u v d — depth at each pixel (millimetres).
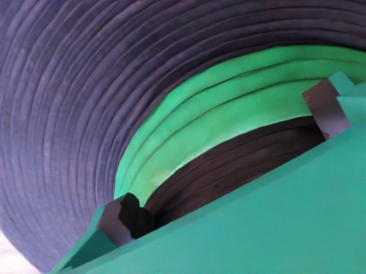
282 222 62
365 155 62
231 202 76
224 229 70
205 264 65
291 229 59
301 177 68
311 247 54
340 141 70
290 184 69
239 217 70
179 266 69
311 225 57
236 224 69
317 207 60
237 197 76
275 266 55
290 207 64
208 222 75
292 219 61
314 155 71
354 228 51
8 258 273
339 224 54
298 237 57
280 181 71
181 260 70
